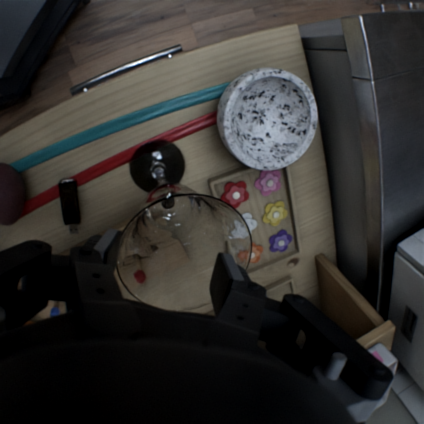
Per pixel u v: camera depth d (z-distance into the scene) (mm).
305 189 463
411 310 373
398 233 393
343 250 525
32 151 336
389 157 330
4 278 79
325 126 423
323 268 506
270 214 454
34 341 59
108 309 68
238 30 1034
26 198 357
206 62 348
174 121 370
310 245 515
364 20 250
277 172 430
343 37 294
